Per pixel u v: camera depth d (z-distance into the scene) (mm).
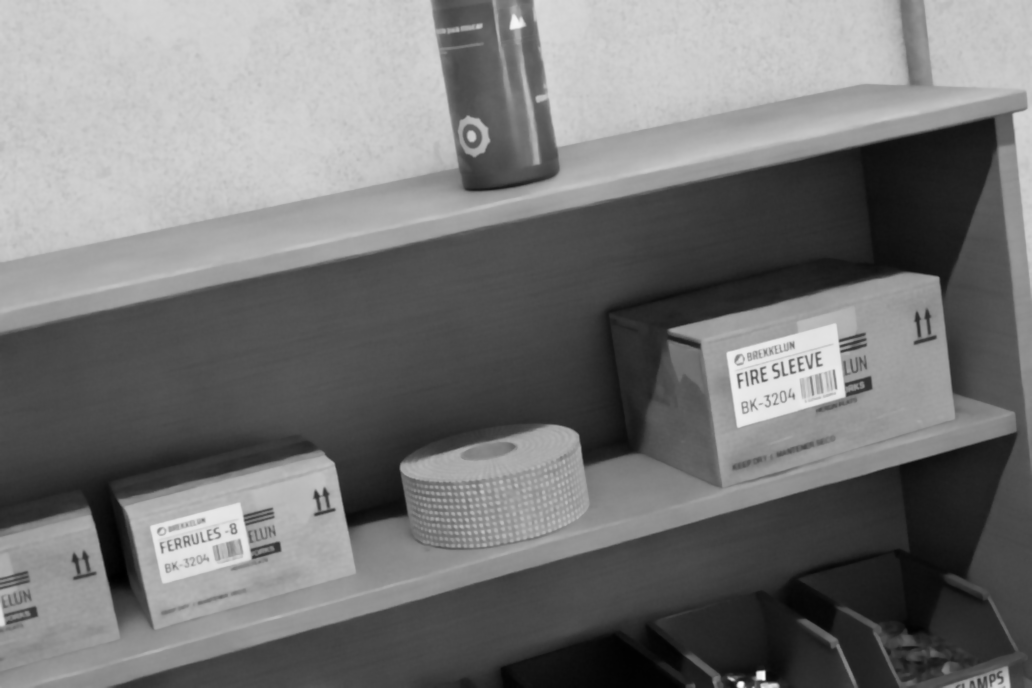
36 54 1243
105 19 1255
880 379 1297
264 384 1315
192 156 1290
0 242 1255
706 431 1262
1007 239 1284
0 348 1248
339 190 1330
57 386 1266
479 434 1321
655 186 1163
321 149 1321
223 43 1285
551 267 1376
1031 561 1349
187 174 1291
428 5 1331
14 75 1241
